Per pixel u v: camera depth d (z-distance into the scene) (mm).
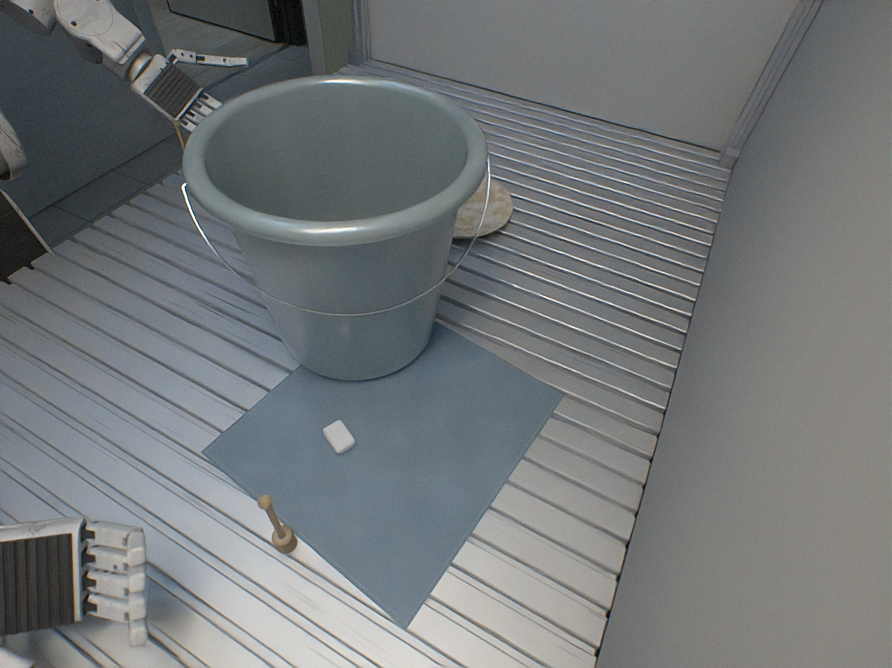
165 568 487
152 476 558
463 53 1138
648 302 744
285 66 3037
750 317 439
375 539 508
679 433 508
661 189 926
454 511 528
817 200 398
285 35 3221
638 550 471
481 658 447
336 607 470
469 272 780
